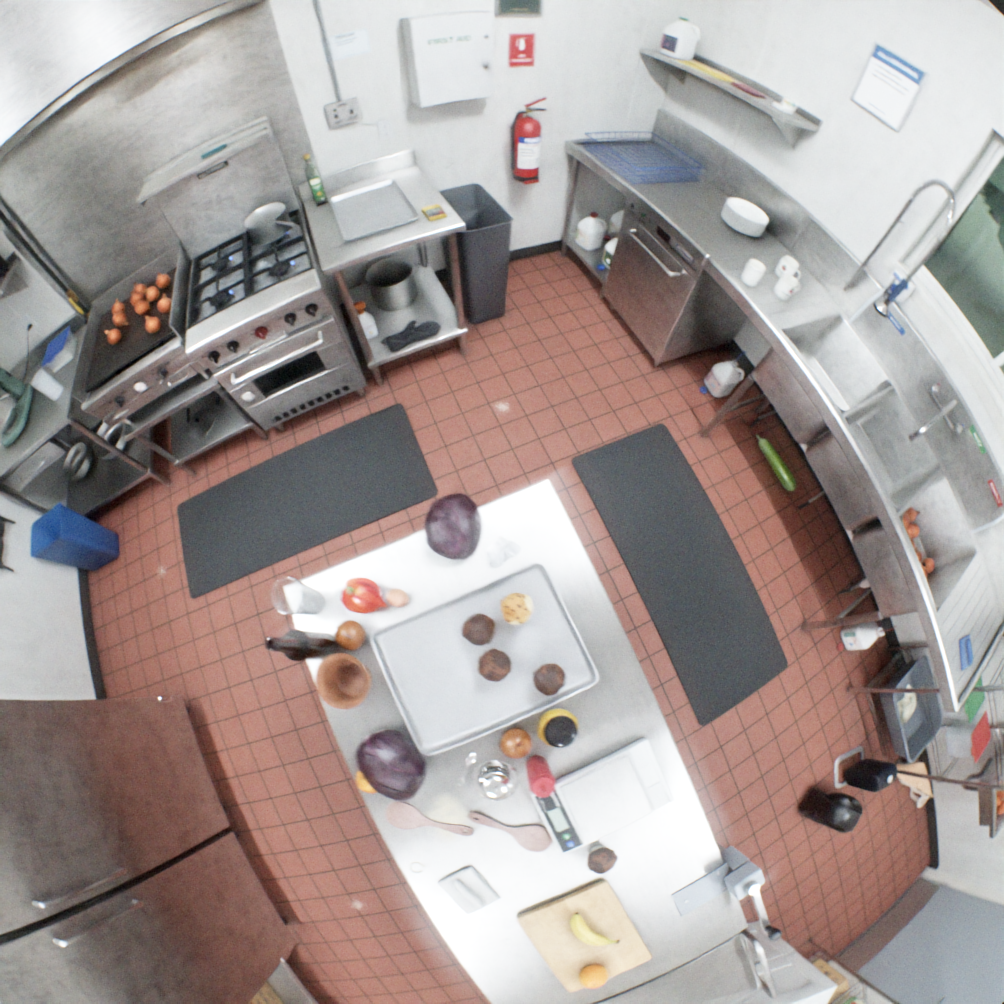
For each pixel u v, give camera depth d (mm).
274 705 1731
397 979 1213
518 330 2394
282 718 1711
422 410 2219
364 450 2139
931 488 1206
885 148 734
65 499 1886
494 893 747
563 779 835
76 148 702
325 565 1955
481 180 1926
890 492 1415
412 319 2162
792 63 795
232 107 998
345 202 1567
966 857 809
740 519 1998
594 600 994
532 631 972
